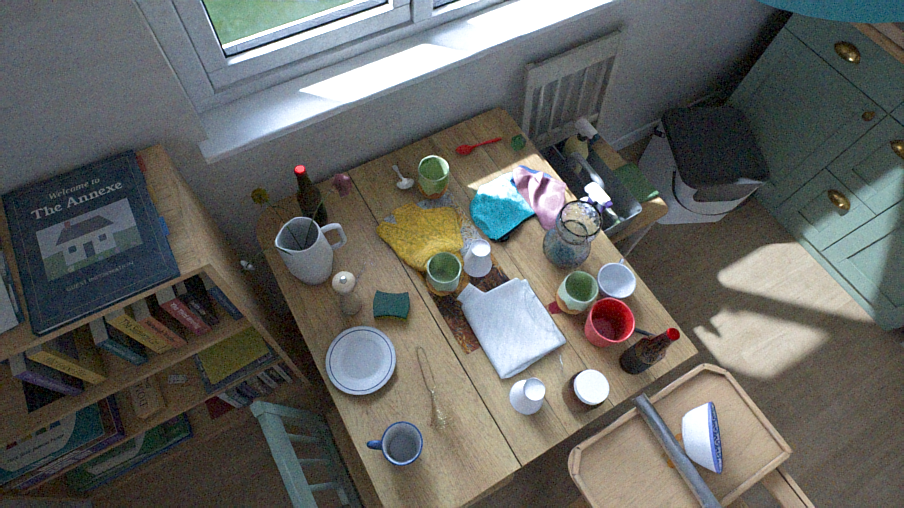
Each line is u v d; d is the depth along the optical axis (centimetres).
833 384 201.2
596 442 116.9
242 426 185.2
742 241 228.9
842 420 195.1
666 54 197.1
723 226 232.0
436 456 114.0
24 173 99.7
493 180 146.0
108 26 86.0
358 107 133.0
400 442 114.5
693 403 121.8
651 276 219.2
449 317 128.6
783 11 220.4
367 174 147.1
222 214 139.5
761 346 207.1
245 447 182.1
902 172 179.1
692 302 214.5
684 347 127.7
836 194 200.8
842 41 177.0
